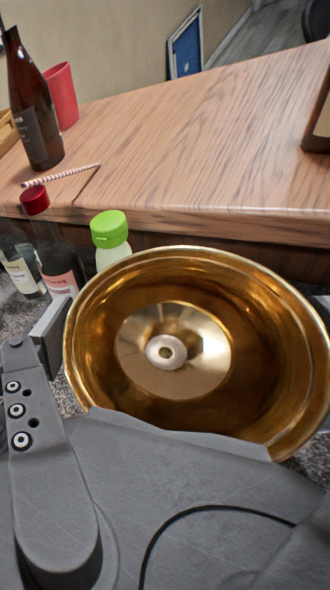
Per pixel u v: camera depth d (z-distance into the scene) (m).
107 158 0.400
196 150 0.319
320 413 0.066
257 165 0.263
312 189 0.222
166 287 0.106
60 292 0.384
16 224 0.630
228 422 0.087
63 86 0.491
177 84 0.445
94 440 0.053
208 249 0.083
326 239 0.216
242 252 0.339
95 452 0.051
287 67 0.339
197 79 0.425
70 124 0.536
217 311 0.099
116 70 1.635
